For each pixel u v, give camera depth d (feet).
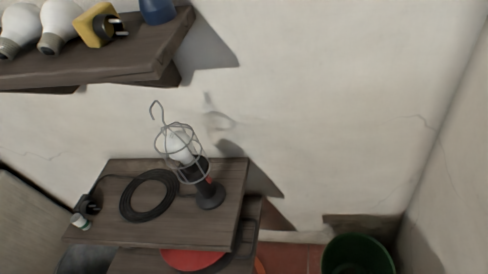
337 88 1.947
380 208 3.155
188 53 1.850
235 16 1.626
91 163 3.044
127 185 2.602
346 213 3.324
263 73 1.912
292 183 2.941
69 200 3.859
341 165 2.618
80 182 3.415
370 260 3.553
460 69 1.742
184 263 2.561
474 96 1.622
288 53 1.776
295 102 2.083
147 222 2.331
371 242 3.262
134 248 2.968
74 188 3.558
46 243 3.661
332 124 2.220
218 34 1.724
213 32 1.717
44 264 3.628
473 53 1.621
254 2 1.554
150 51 1.273
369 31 1.615
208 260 2.546
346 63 1.789
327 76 1.879
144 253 2.914
